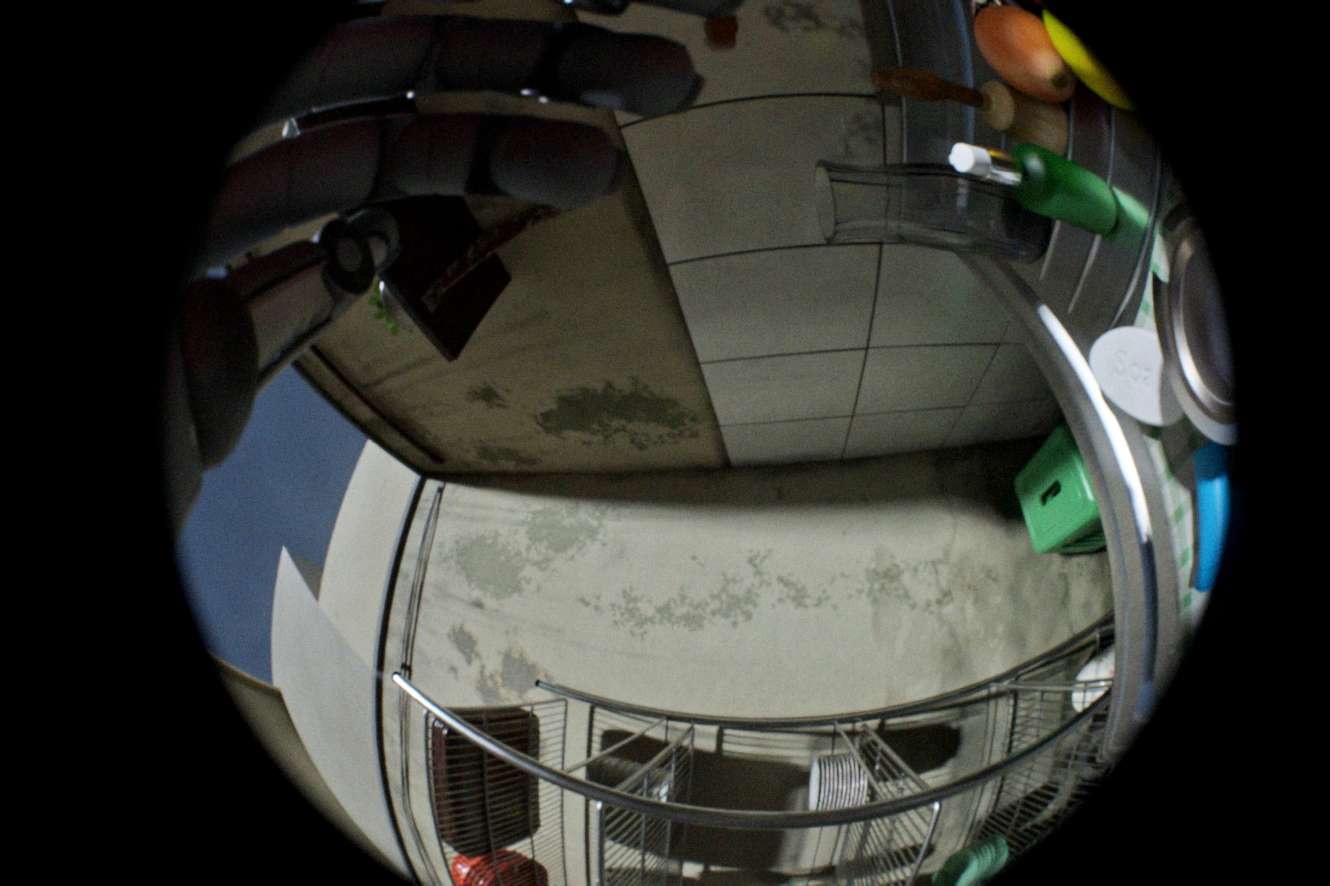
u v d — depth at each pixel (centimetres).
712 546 79.6
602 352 57.7
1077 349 13.6
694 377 61.9
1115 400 8.7
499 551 91.3
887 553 67.4
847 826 27.7
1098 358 9.7
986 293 38.2
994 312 40.5
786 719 49.6
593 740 54.7
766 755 47.2
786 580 70.6
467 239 34.0
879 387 60.0
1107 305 9.1
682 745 52.0
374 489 169.6
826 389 62.0
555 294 47.2
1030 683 28.1
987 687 37.5
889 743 41.1
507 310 49.6
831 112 23.7
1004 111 8.3
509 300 47.9
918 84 10.0
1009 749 24.8
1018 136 9.5
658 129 27.5
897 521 70.9
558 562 85.5
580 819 38.8
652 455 87.8
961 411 63.3
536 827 29.0
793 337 52.2
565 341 55.6
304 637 99.9
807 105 23.6
